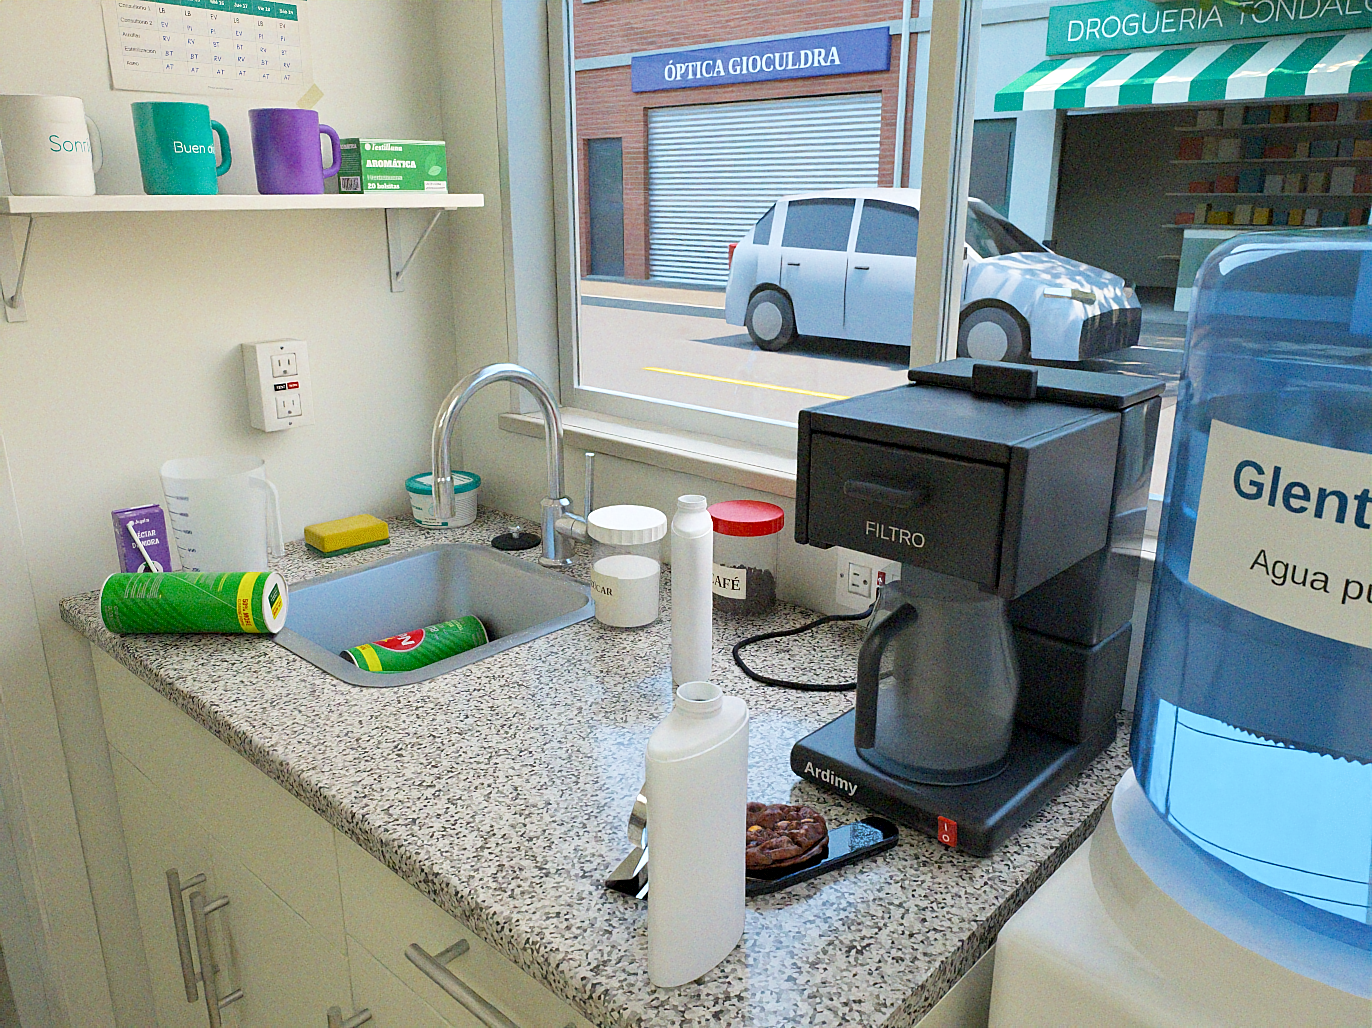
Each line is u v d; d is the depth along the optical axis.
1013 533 0.680
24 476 1.220
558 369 1.579
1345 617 0.495
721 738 0.615
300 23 1.346
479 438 1.626
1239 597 0.539
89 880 1.369
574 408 1.594
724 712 0.623
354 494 1.540
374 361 1.520
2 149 1.067
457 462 1.662
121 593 1.123
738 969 0.658
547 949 0.676
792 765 0.862
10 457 1.206
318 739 0.935
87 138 1.097
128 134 1.228
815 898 0.724
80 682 1.312
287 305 1.409
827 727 0.882
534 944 0.682
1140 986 0.590
